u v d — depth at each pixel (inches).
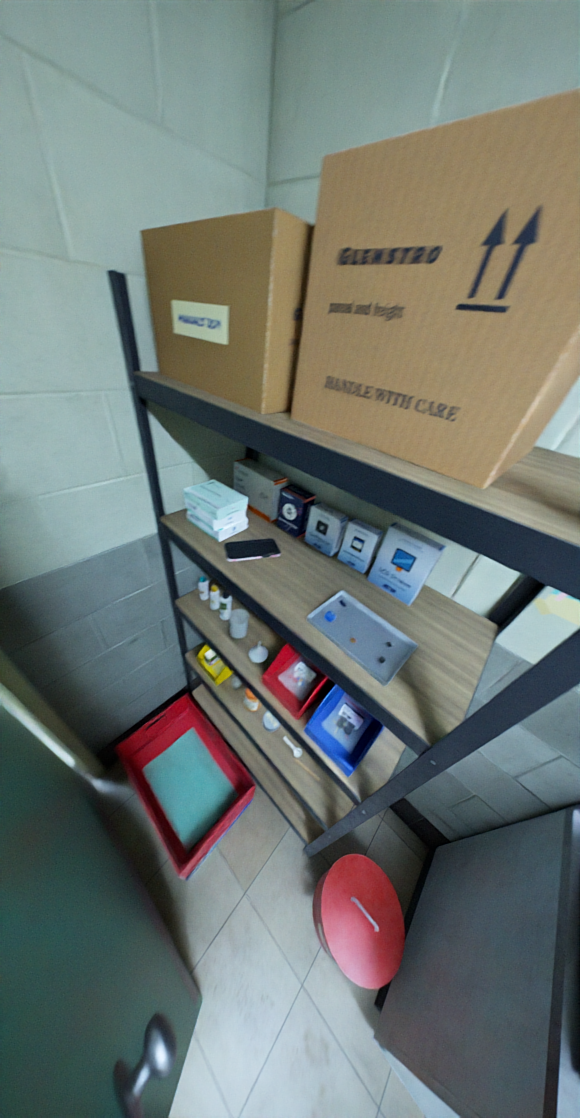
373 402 14.20
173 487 34.44
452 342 11.19
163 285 20.41
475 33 15.72
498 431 11.22
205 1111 32.03
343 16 18.75
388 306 12.24
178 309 20.20
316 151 22.50
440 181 9.81
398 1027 31.80
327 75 20.37
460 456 12.44
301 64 21.08
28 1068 10.44
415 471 13.22
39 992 12.96
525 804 33.36
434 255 10.62
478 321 10.45
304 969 39.85
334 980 39.44
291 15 20.41
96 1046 14.30
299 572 29.51
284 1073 34.15
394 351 12.72
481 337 10.55
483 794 37.15
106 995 17.67
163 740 55.94
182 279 18.80
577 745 26.86
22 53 15.01
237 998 37.58
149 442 29.39
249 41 20.69
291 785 39.88
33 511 25.38
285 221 13.37
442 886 40.29
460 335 10.94
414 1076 26.68
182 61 18.93
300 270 15.07
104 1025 15.82
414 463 13.93
